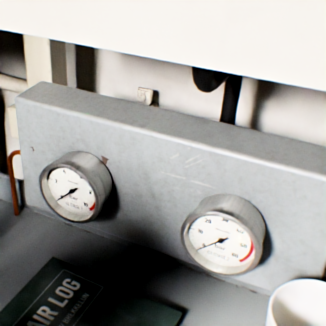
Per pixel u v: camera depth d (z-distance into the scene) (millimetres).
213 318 465
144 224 458
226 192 396
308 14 208
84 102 448
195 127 409
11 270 518
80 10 260
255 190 381
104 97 457
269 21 217
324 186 352
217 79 374
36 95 461
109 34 259
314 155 372
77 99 453
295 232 383
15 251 542
